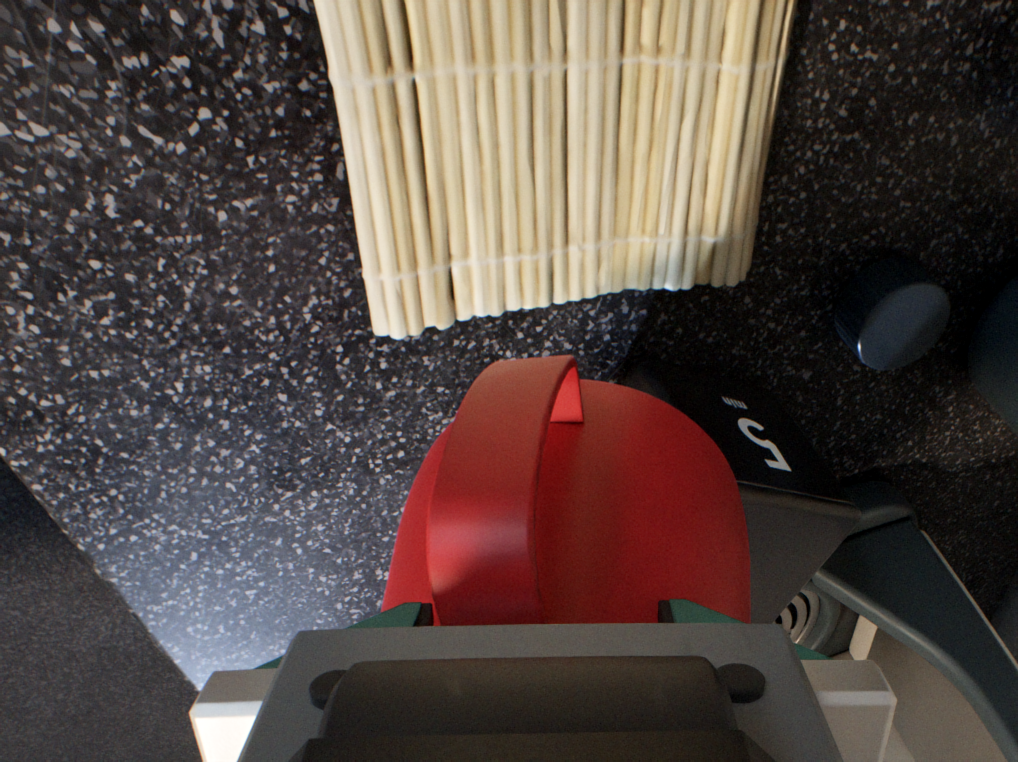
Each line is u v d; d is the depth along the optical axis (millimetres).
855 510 288
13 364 178
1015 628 602
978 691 347
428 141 175
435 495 129
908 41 205
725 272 243
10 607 1189
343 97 158
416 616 151
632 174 206
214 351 203
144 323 186
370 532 289
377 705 66
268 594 289
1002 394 322
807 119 217
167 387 205
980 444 403
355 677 69
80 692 1419
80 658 1355
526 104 176
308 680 97
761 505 260
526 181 193
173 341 195
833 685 134
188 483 234
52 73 142
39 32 138
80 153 152
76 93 145
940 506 438
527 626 110
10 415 187
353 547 291
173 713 1599
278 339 210
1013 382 312
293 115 163
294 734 89
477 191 191
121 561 244
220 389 214
